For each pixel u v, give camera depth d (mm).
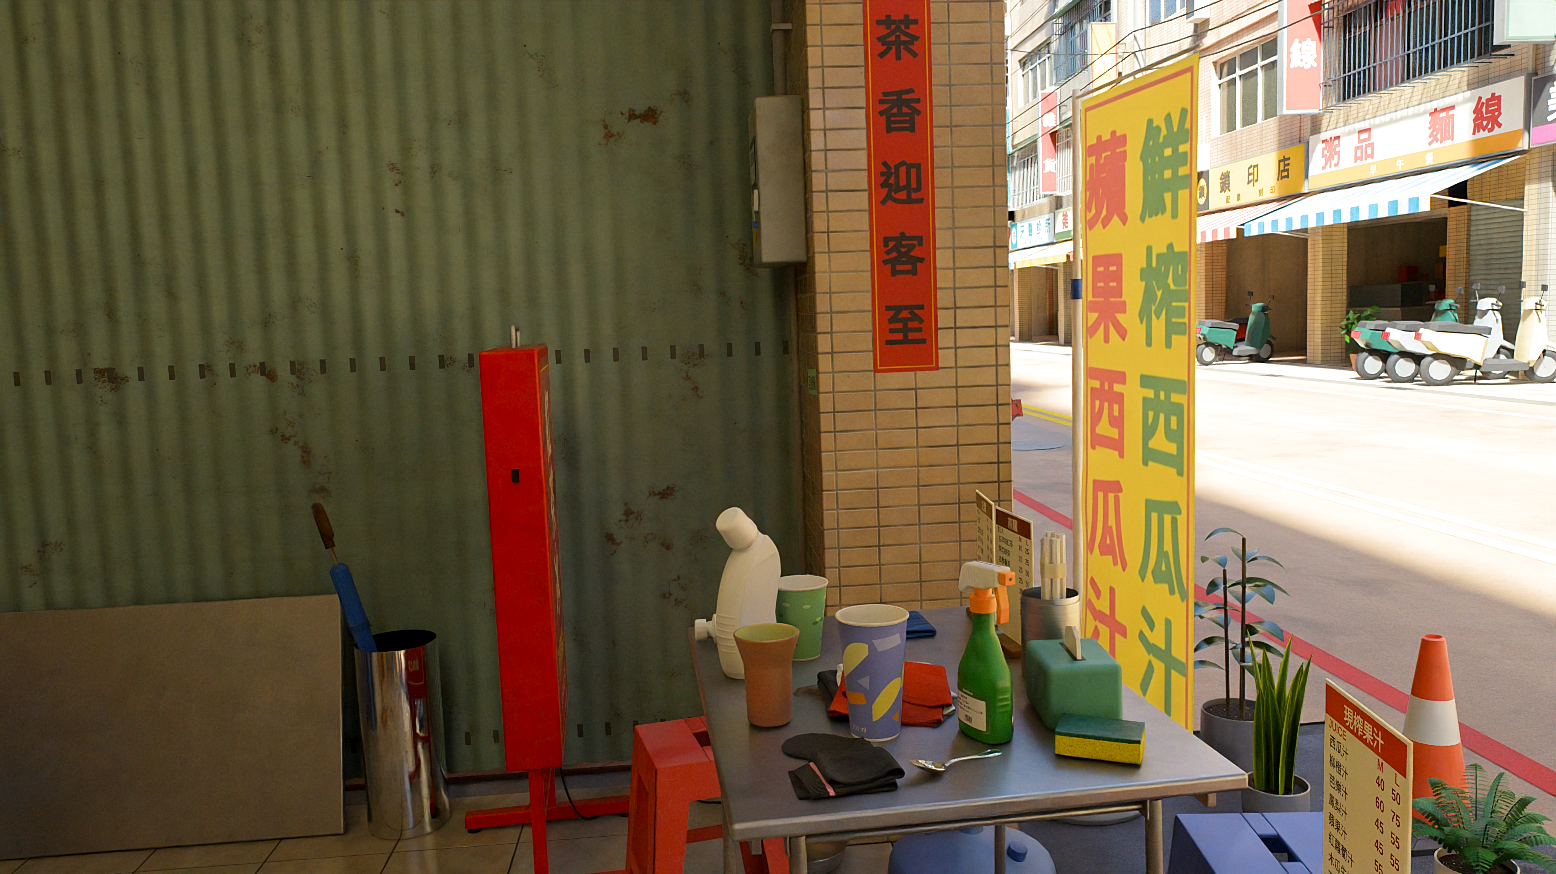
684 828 2103
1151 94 2355
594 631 3092
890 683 1430
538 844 2458
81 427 2926
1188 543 2304
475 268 2963
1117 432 2598
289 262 2930
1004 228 2574
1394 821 853
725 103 2986
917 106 2528
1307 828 1759
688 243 3008
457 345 2978
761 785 1320
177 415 2945
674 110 2966
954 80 2530
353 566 3012
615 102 2951
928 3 2507
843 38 2499
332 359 2954
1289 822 1781
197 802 2828
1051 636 1615
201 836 2819
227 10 2854
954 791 1284
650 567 3093
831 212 2535
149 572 2969
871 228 2546
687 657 3132
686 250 3007
